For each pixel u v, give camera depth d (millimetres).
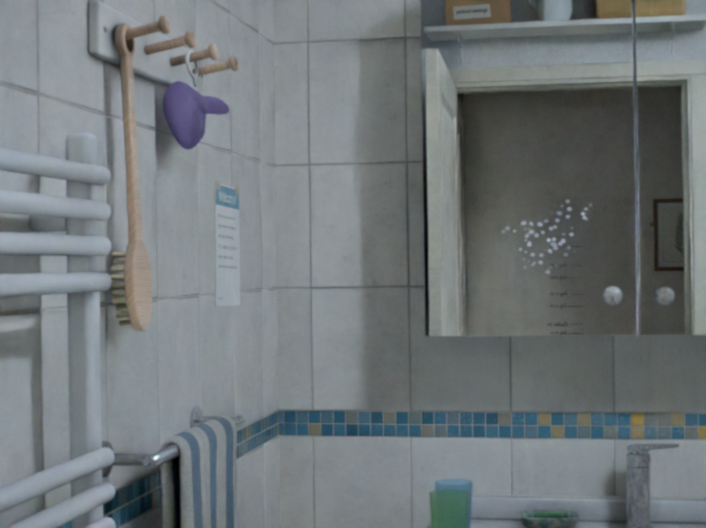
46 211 1242
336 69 2539
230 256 2220
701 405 2407
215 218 2133
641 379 2428
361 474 2530
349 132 2534
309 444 2550
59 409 1489
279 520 2552
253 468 2359
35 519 1210
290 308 2557
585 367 2448
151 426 1806
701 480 2407
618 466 2436
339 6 2537
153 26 1632
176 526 1706
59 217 1406
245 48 2342
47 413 1456
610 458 2439
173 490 1702
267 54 2507
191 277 2001
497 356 2479
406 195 2513
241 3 2318
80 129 1564
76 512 1297
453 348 2495
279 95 2561
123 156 1710
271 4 2545
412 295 2511
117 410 1675
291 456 2557
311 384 2550
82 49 1572
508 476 2476
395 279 2517
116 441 1669
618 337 2436
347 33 2534
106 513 1629
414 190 2510
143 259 1648
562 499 2441
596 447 2444
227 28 2225
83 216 1339
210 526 1772
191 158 2010
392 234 2518
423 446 2507
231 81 2246
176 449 1672
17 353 1380
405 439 2514
